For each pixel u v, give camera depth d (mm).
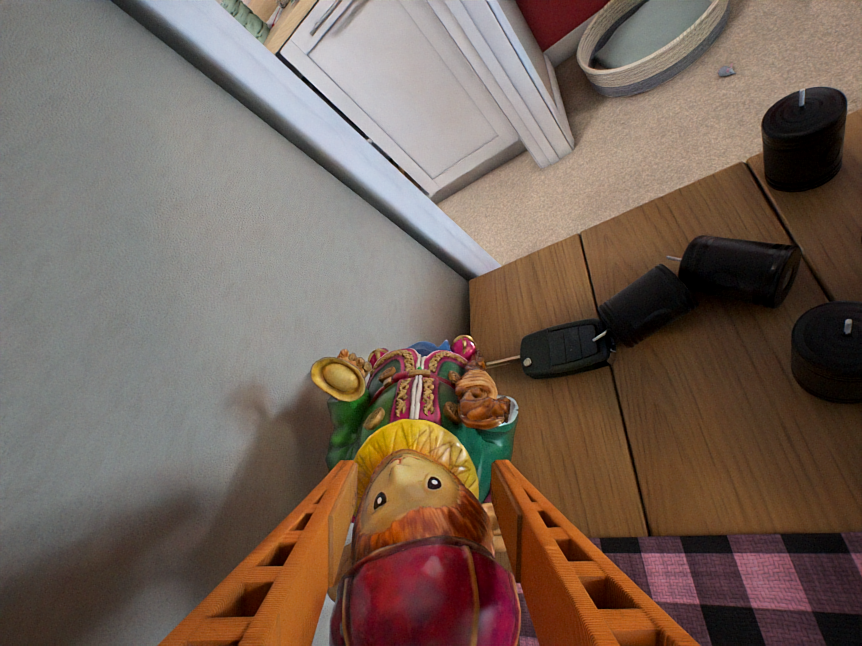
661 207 294
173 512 160
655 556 210
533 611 71
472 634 79
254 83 250
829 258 216
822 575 171
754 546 188
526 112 1272
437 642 75
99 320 161
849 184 224
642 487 229
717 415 220
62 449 140
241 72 245
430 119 1404
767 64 1063
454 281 409
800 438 194
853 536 169
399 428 128
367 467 127
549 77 1545
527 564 75
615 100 1376
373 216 333
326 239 279
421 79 1281
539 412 290
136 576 145
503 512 93
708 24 1144
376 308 298
